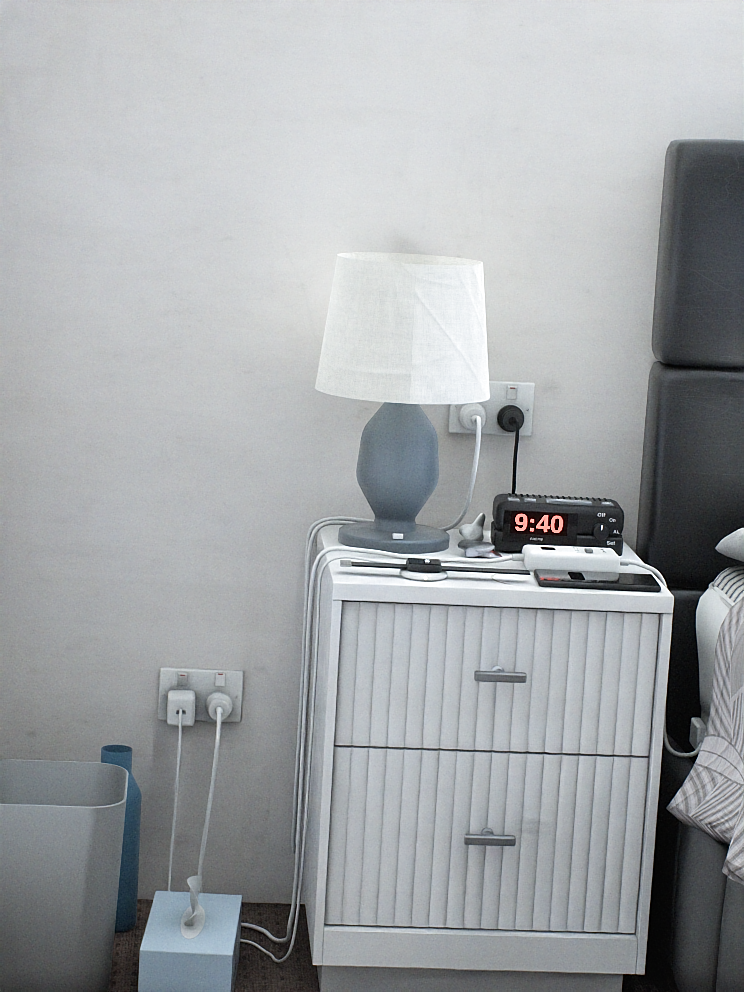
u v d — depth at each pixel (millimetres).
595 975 3150
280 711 3422
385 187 3309
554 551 3118
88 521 3358
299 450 3362
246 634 3400
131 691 3403
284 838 3454
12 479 3341
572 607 3003
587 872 3079
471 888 3069
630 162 3326
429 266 3102
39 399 3325
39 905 3017
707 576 3313
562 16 3286
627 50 3300
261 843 3453
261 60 3269
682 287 3243
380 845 3054
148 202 3290
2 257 3289
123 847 3293
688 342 3258
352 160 3299
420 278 3101
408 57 3281
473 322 3147
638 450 3395
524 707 3034
